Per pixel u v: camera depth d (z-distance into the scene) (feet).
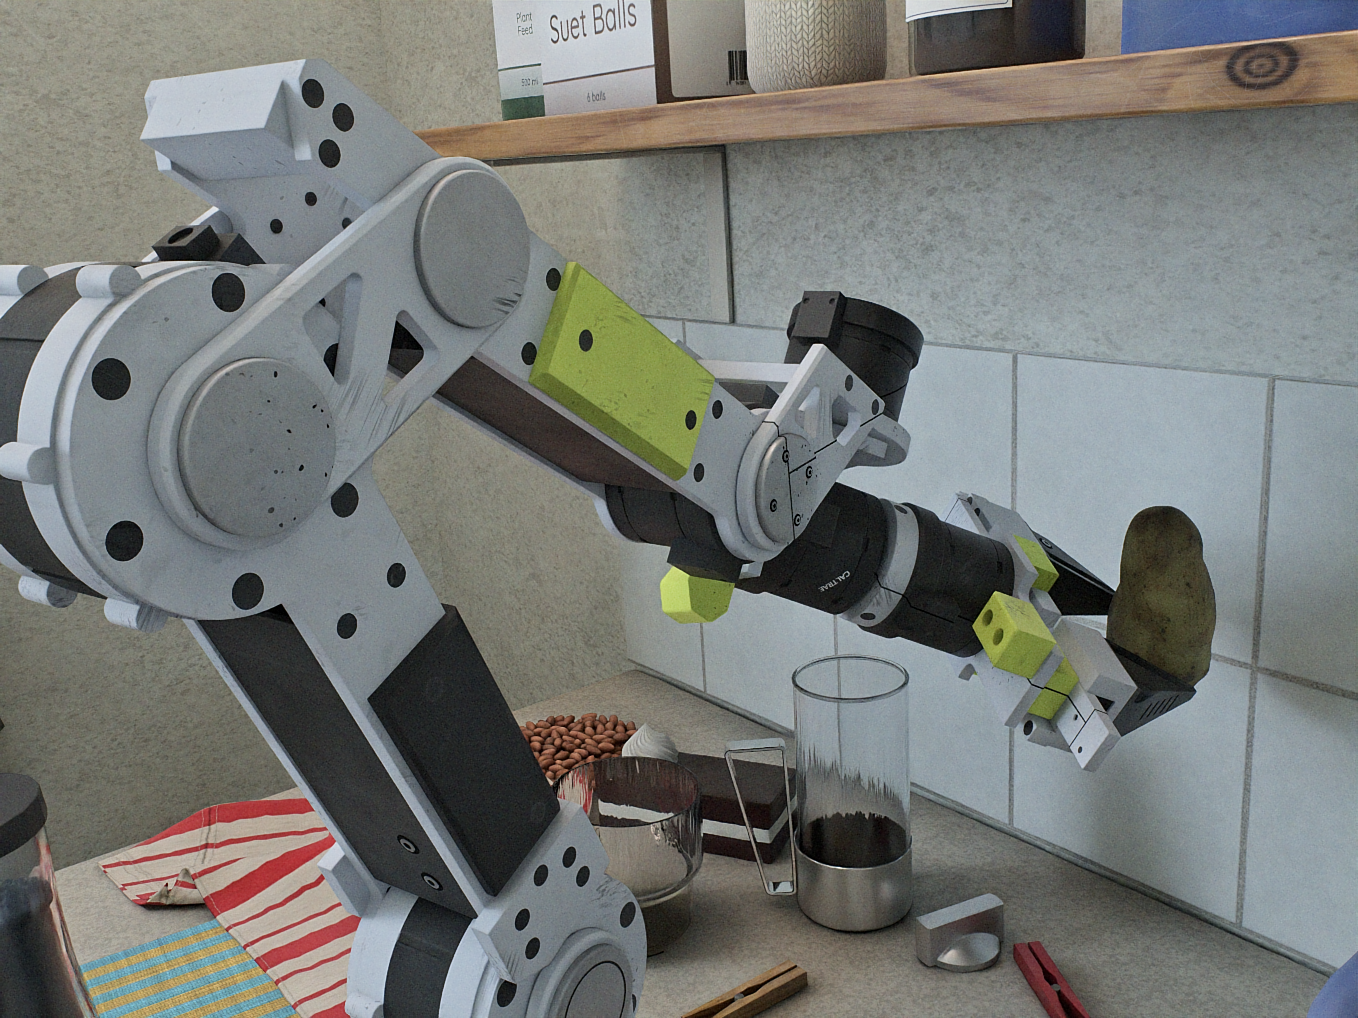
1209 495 2.212
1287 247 2.050
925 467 2.705
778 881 2.599
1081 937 2.359
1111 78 1.436
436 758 1.189
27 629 3.829
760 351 3.031
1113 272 2.300
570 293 1.271
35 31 3.577
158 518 0.953
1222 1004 2.158
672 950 2.397
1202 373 2.176
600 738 3.165
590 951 1.390
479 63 3.769
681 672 3.561
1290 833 2.226
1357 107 1.926
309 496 1.021
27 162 3.619
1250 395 2.118
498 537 4.280
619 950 1.425
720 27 2.288
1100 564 2.415
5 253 3.625
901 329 1.902
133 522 0.938
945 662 2.777
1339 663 2.095
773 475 1.578
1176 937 2.342
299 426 1.006
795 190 2.874
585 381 1.301
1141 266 2.255
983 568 1.917
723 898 2.552
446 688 1.189
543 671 4.232
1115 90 1.436
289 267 1.046
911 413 2.704
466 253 1.128
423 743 1.173
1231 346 2.157
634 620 3.691
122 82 3.734
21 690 3.848
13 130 3.585
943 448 2.655
